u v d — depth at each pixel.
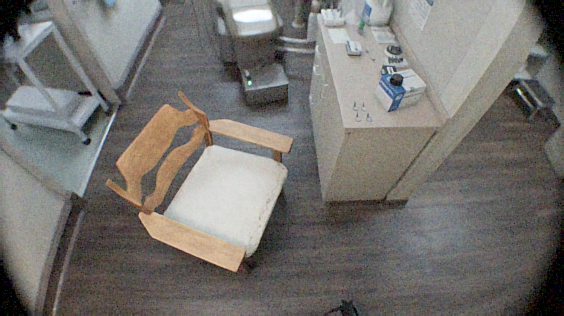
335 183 1.492
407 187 1.561
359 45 1.351
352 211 1.765
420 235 1.663
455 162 1.987
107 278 1.502
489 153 2.036
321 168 1.711
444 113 1.056
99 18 1.960
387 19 1.482
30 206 1.311
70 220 1.621
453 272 1.520
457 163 1.981
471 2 0.849
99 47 1.988
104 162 1.991
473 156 2.019
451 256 1.578
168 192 1.847
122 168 1.094
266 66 2.372
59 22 1.632
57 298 1.395
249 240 1.232
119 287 1.476
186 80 2.535
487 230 1.666
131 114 2.283
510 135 2.149
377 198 1.691
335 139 1.299
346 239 1.657
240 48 2.387
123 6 2.313
